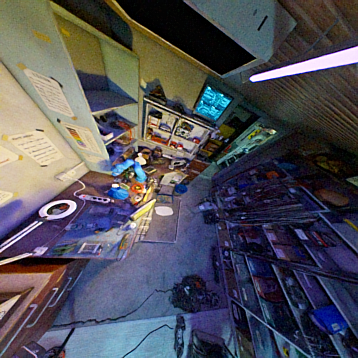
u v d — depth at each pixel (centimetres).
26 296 50.9
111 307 108.6
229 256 186.5
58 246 69.7
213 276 161.4
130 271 132.0
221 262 179.2
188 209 232.7
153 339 104.7
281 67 23.0
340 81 28.1
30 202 75.1
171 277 142.5
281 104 73.5
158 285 132.5
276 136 189.5
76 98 52.6
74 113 60.0
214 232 216.4
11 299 44.2
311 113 61.1
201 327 121.6
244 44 22.4
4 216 64.0
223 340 115.3
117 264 132.0
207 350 100.6
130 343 98.8
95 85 86.5
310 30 20.0
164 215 181.8
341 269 93.8
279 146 191.9
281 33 20.8
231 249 164.7
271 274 132.2
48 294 66.4
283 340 95.0
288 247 117.2
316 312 75.2
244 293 130.6
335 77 27.6
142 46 87.8
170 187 259.2
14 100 49.9
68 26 57.1
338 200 92.3
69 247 71.6
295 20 19.6
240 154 385.3
